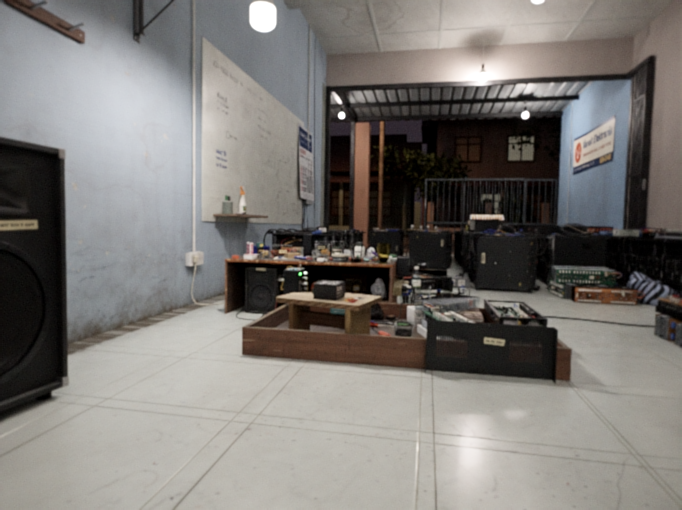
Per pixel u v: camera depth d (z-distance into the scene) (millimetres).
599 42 5936
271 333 1833
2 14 1636
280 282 2746
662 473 1010
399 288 2565
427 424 1239
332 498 895
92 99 2084
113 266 2256
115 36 2222
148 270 2542
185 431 1171
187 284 2962
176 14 2744
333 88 6664
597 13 5241
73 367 1667
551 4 5052
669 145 4914
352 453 1074
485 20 5469
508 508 873
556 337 1585
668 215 4892
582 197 7636
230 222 3581
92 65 2077
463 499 899
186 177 2912
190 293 3003
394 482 955
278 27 4559
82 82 2021
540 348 1626
